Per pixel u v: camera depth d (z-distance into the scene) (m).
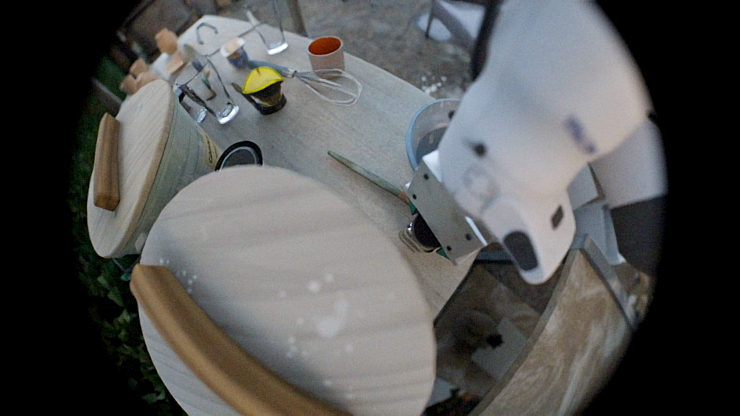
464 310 0.824
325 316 0.112
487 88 0.086
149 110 0.162
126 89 0.433
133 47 1.146
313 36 1.548
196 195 0.132
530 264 0.104
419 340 0.108
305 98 0.445
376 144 0.412
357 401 0.097
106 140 0.127
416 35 1.533
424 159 0.182
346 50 1.476
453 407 0.839
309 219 0.126
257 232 0.125
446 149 0.133
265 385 0.083
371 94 0.443
